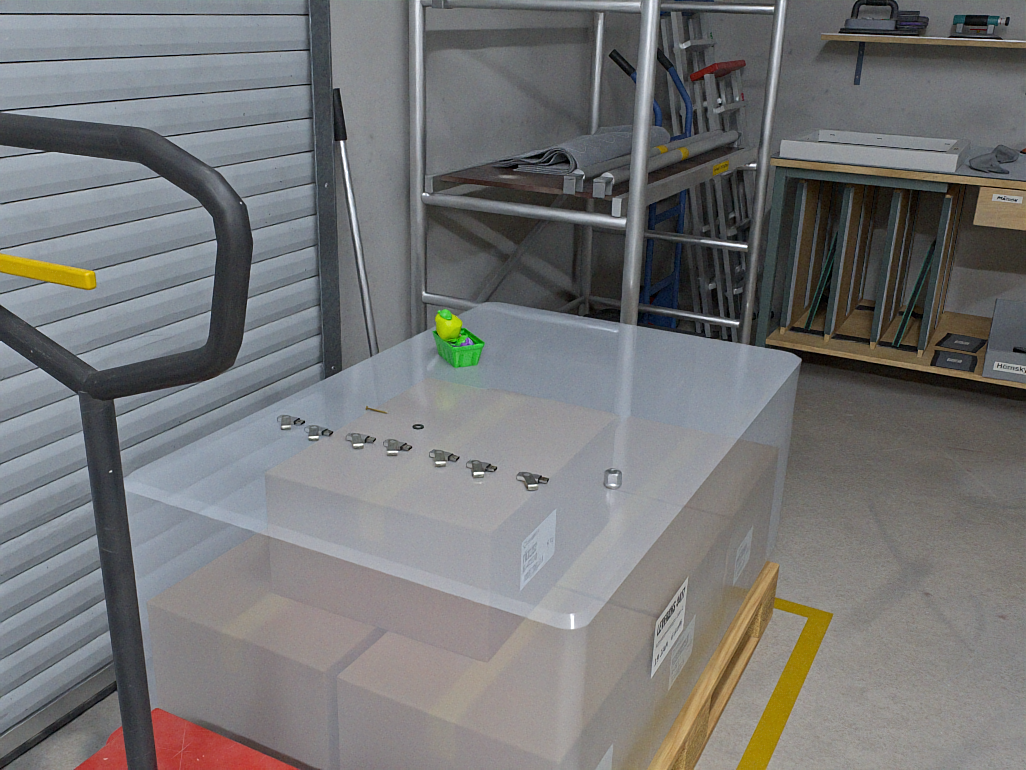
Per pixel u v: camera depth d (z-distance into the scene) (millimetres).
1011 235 4204
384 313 2834
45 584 1899
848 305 4157
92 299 1870
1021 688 2210
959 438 3500
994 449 3419
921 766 1973
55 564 1914
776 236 3796
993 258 4262
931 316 3761
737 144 3489
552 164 2857
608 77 3871
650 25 2307
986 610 2495
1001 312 3822
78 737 1985
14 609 1851
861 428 3560
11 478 1789
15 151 1680
